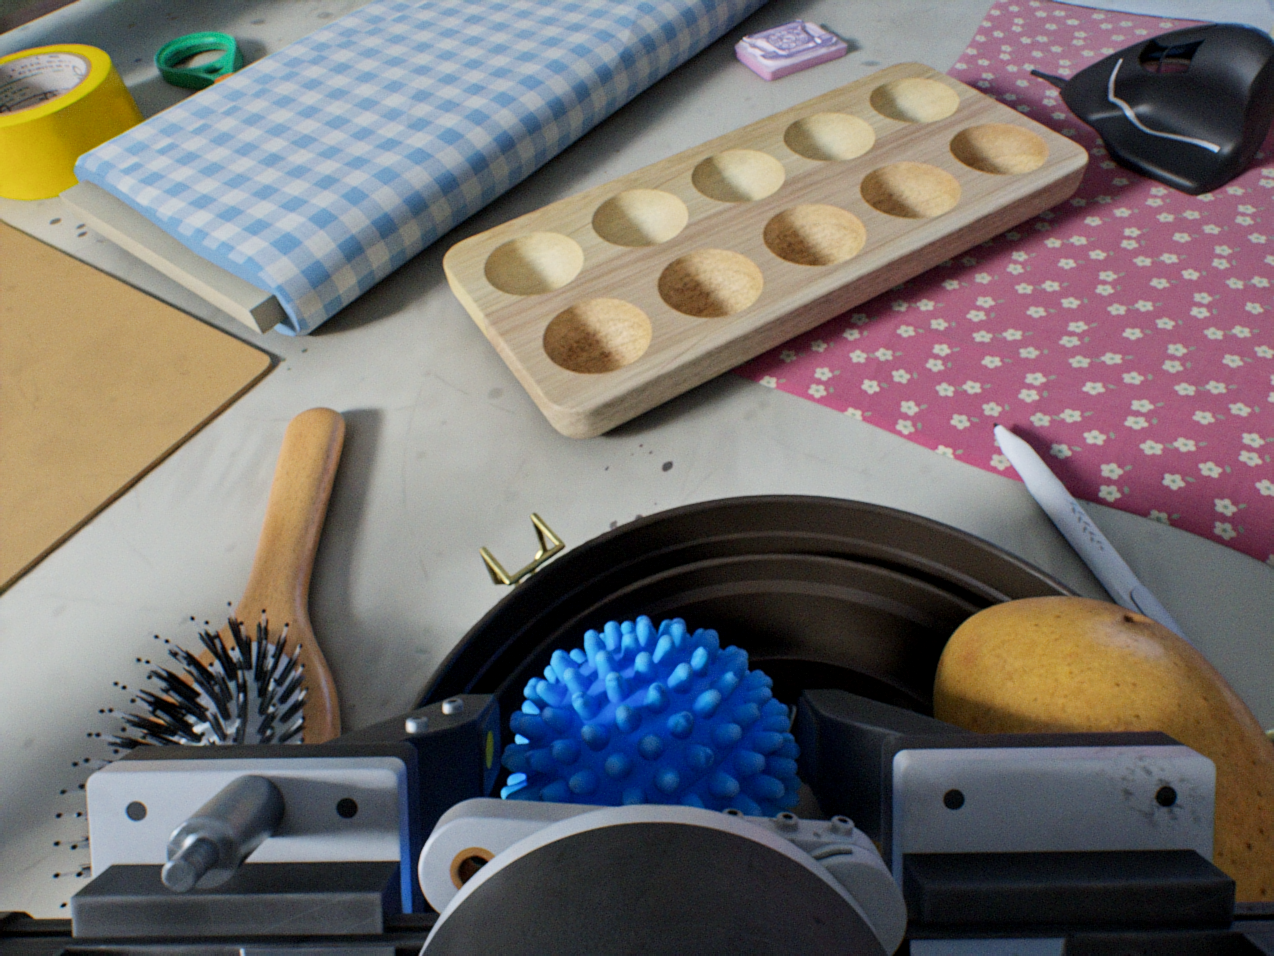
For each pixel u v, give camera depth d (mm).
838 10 599
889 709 169
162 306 439
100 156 454
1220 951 102
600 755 166
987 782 111
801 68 548
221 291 395
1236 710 160
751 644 294
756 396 372
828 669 236
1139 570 305
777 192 413
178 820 112
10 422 392
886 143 432
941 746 116
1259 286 392
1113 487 328
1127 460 335
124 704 301
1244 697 274
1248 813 147
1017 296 399
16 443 384
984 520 323
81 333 430
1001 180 404
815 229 410
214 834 99
